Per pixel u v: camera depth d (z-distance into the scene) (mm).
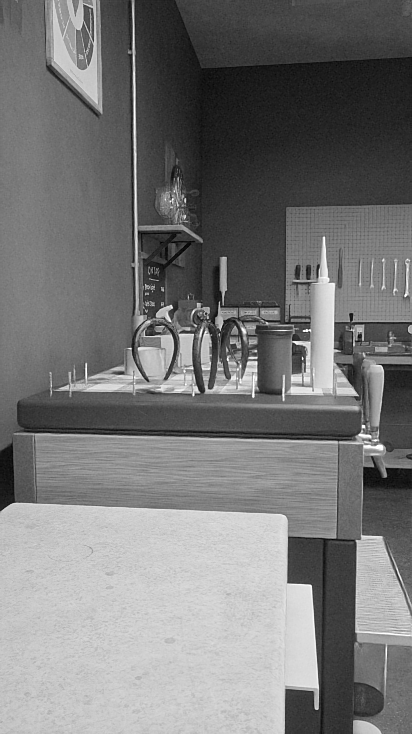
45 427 1240
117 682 627
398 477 4397
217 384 1441
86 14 1901
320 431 1162
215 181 4370
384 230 4226
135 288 2506
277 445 1169
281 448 1168
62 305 1746
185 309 2170
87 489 1229
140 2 2587
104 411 1215
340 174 4251
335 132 4229
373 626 1424
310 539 1185
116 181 2265
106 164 2142
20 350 1478
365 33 3754
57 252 1704
